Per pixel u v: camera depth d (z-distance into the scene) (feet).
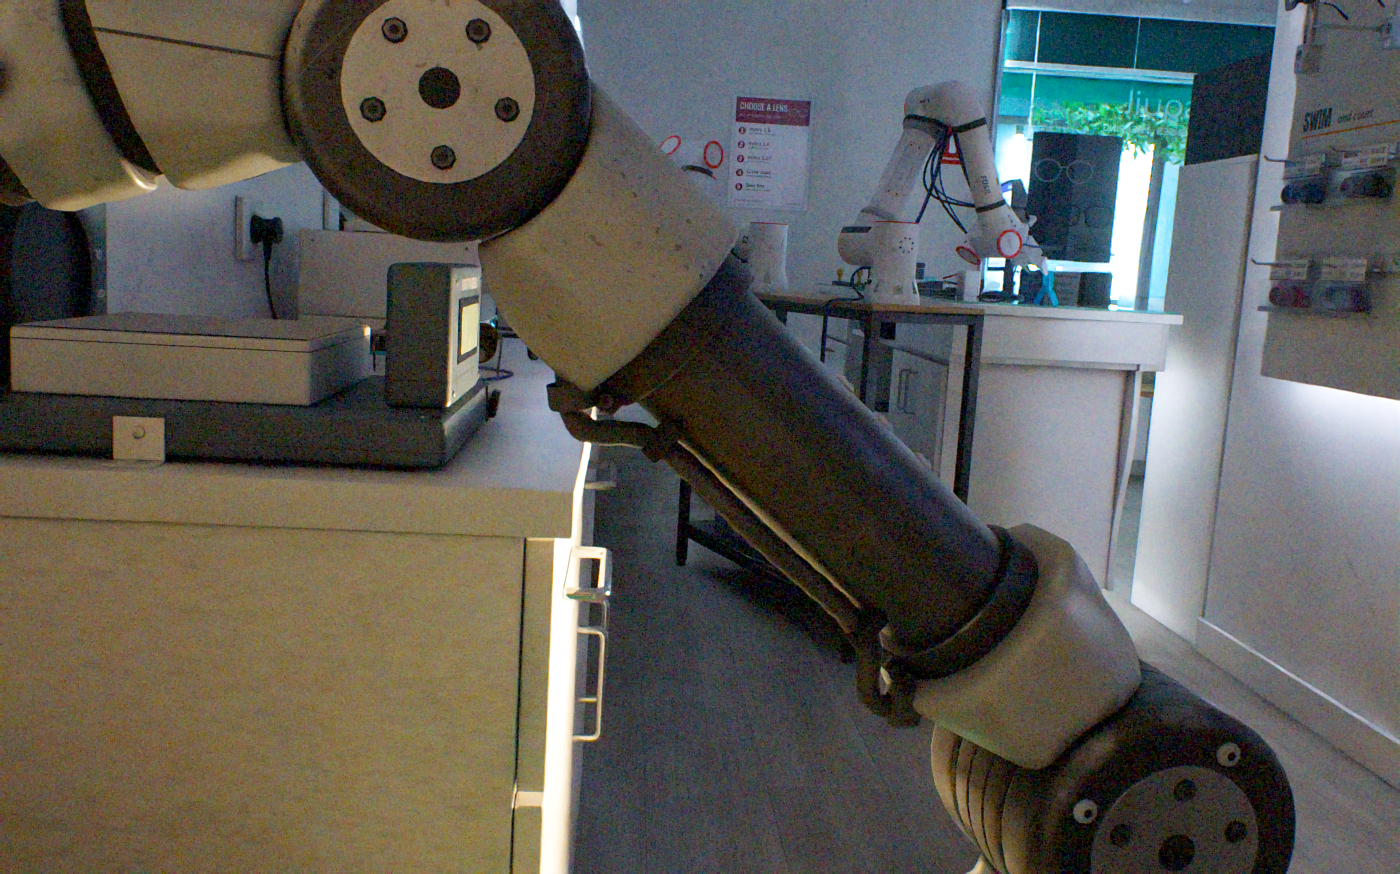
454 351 2.563
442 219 0.844
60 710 2.338
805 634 10.732
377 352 5.041
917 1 21.269
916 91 10.703
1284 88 9.946
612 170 0.876
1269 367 9.415
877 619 1.019
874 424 0.995
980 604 1.000
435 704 2.378
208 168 0.858
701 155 11.215
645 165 0.902
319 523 2.297
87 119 0.816
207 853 2.396
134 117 0.816
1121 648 1.034
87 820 2.373
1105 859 0.993
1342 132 8.599
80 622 2.316
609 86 21.190
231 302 5.078
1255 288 10.249
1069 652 0.982
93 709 2.342
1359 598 8.618
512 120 0.840
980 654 1.002
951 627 1.006
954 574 0.996
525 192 0.852
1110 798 0.989
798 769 7.833
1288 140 9.847
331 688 2.362
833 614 1.026
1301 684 9.199
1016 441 11.493
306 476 2.314
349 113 0.819
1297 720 9.230
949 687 1.007
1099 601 1.034
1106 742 0.988
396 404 2.539
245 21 0.822
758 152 21.453
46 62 0.803
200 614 2.326
